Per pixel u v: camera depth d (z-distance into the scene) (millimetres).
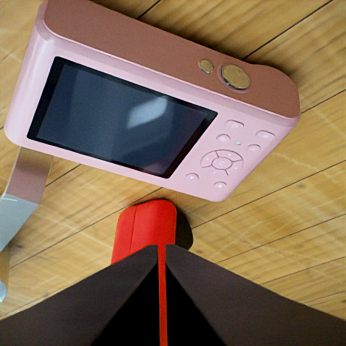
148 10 203
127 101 198
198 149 217
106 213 315
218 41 213
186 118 203
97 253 353
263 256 345
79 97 197
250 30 208
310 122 246
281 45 213
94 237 337
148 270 77
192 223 319
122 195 300
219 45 214
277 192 290
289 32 208
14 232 280
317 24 205
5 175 290
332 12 200
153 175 233
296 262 348
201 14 204
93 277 74
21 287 398
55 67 186
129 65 186
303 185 284
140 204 298
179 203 303
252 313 56
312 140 256
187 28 209
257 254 343
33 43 183
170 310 81
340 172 273
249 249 339
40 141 218
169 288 80
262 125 205
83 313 57
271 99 206
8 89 240
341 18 202
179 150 218
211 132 209
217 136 211
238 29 208
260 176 279
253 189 289
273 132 208
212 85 196
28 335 51
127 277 73
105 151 221
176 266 79
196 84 193
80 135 214
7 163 282
